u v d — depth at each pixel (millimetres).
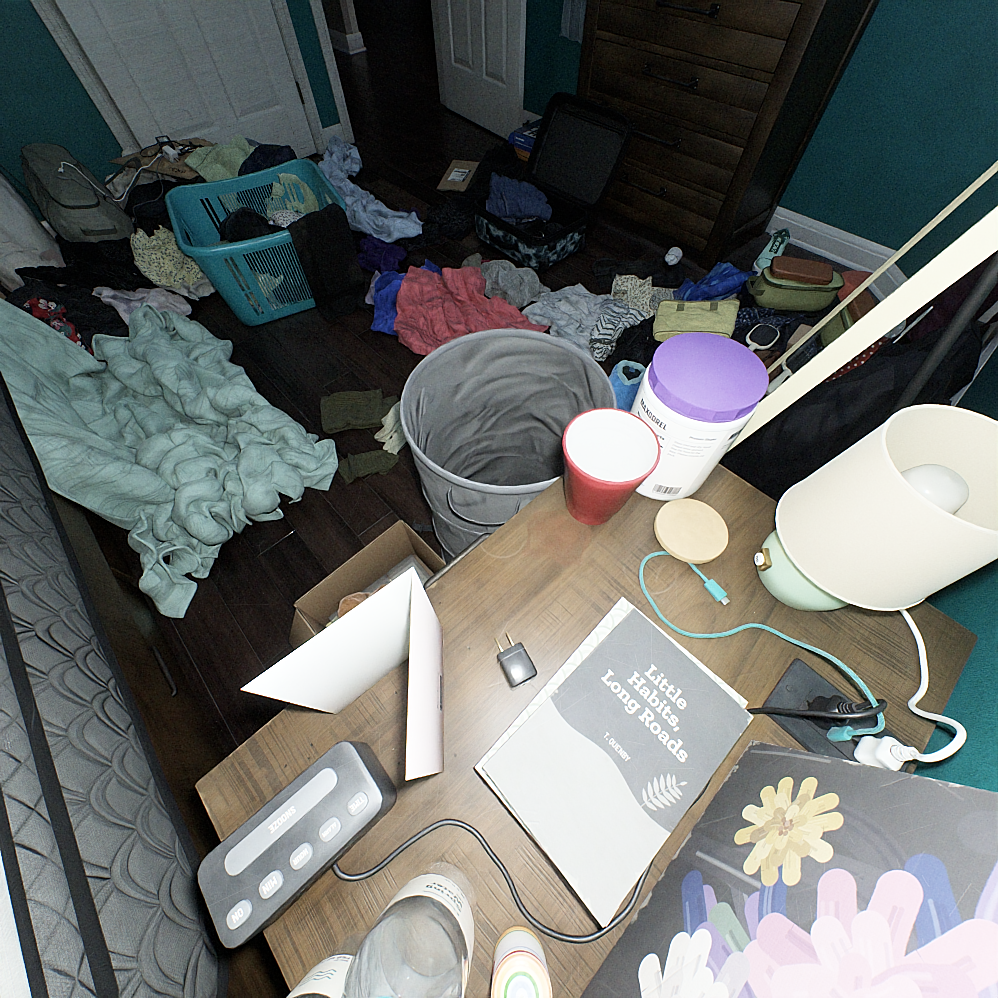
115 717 554
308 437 1413
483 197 2035
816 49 1408
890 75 1571
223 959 467
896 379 924
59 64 1817
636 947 311
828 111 1740
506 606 469
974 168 1556
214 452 1293
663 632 419
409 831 368
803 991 217
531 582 483
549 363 881
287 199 1912
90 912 370
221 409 1315
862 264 1935
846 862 251
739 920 270
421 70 3460
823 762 318
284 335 1765
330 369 1656
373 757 379
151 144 2105
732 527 516
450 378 886
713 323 1438
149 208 1890
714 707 366
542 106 2612
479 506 724
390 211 2056
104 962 354
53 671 519
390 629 356
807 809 297
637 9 1591
